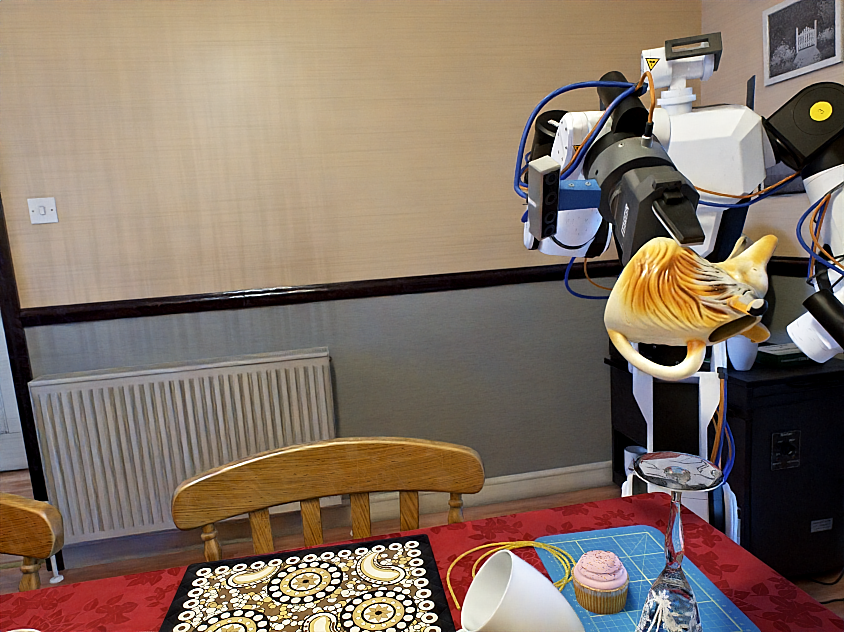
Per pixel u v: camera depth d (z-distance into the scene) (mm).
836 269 933
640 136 629
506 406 2455
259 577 750
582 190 625
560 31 2273
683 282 486
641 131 639
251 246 2176
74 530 2073
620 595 635
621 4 2302
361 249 2252
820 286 974
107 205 2067
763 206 2144
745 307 460
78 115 2010
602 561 643
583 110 2334
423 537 819
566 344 2465
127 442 2068
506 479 2488
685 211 524
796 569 1805
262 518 915
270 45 2090
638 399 1136
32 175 2011
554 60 2285
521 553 771
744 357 1762
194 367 2067
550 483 2526
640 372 1150
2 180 1996
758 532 1759
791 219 2026
